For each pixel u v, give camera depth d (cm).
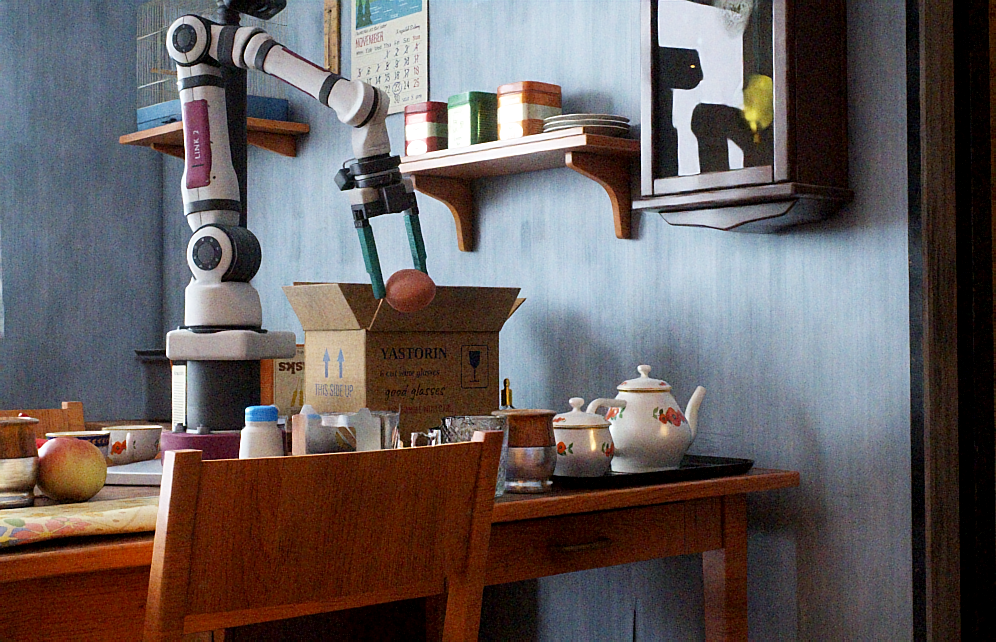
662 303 221.1
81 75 333.4
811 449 199.3
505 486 170.1
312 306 219.5
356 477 127.6
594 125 216.3
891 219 189.8
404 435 216.8
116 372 337.8
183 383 214.0
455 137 241.0
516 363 247.0
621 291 227.9
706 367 214.1
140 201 342.9
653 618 221.8
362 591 131.0
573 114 216.8
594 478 174.1
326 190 292.6
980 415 192.8
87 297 333.3
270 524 123.1
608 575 229.4
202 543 120.2
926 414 185.4
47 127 327.6
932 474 185.3
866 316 192.6
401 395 216.6
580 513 177.4
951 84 190.4
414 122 250.3
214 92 192.8
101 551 127.3
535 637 242.5
